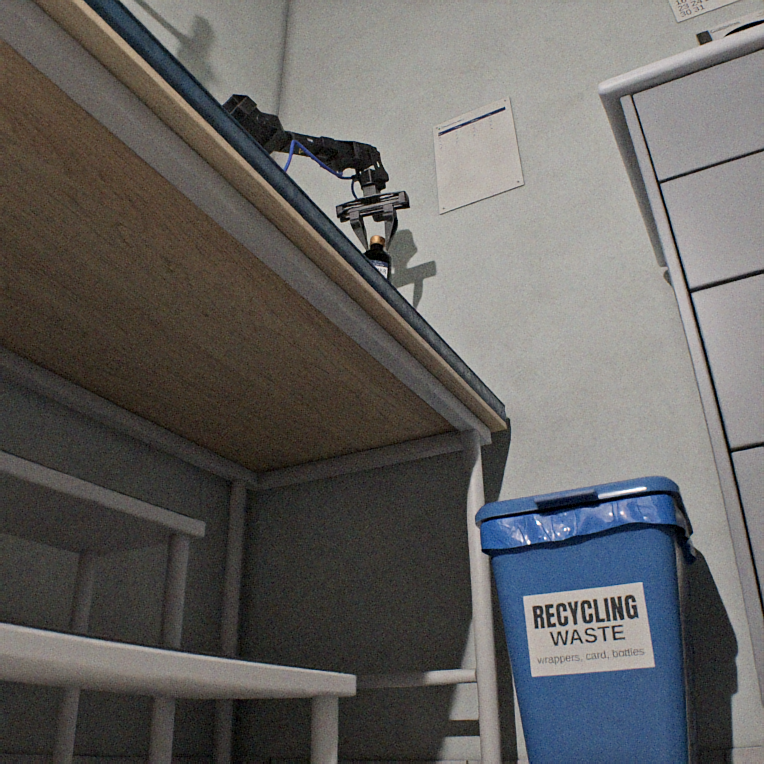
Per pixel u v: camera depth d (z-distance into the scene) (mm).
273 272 878
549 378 1351
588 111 1570
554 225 1490
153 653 428
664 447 1186
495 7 1885
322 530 1470
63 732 733
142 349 1045
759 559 628
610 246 1400
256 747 1336
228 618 1334
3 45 573
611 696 804
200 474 1484
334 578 1408
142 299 927
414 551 1345
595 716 804
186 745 1254
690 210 811
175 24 1792
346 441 1365
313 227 824
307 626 1393
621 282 1355
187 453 1340
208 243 825
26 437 1127
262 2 2278
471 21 1911
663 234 817
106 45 579
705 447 1150
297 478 1461
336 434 1334
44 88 617
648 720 775
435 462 1402
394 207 1445
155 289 907
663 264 1273
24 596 1049
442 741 1167
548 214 1509
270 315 965
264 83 2155
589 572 865
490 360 1435
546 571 891
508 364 1409
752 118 816
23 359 1059
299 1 2438
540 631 868
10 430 1103
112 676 425
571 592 867
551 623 865
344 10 2261
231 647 1311
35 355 1059
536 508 914
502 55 1790
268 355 1064
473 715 1160
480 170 1656
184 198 755
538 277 1457
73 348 1041
